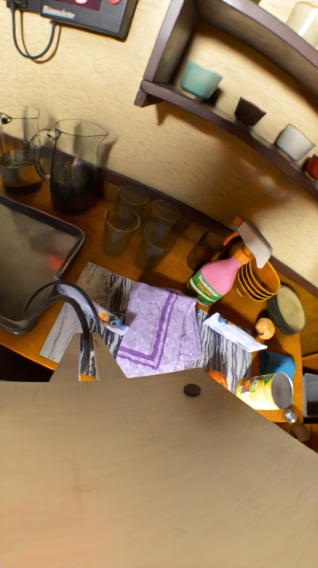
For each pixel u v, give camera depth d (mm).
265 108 261
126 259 452
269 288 486
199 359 393
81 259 406
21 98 303
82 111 331
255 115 226
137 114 326
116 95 297
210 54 210
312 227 427
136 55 230
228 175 395
